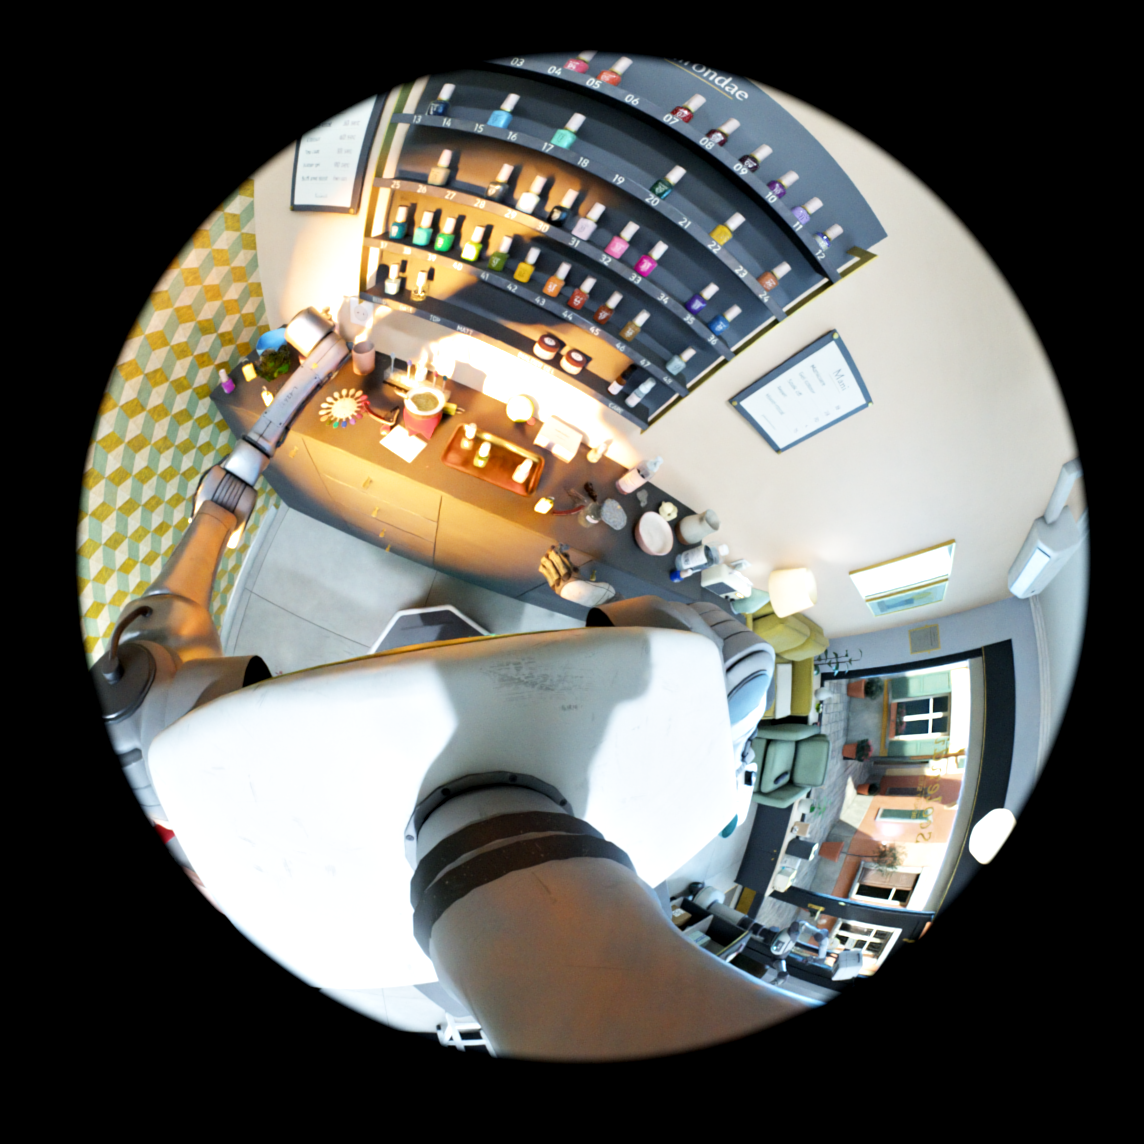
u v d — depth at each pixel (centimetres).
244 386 34.4
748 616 153.6
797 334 38.9
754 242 25.2
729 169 12.7
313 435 45.8
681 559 88.8
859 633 205.1
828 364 40.1
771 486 82.5
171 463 24.4
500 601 145.7
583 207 26.3
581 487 80.3
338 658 97.6
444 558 105.6
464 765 7.9
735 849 176.4
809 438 61.2
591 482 82.6
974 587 80.8
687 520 90.7
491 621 140.5
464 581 138.9
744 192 17.1
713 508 101.3
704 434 72.4
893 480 58.9
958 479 42.7
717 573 122.4
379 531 93.7
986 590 76.5
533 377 66.3
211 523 15.9
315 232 20.3
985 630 84.6
